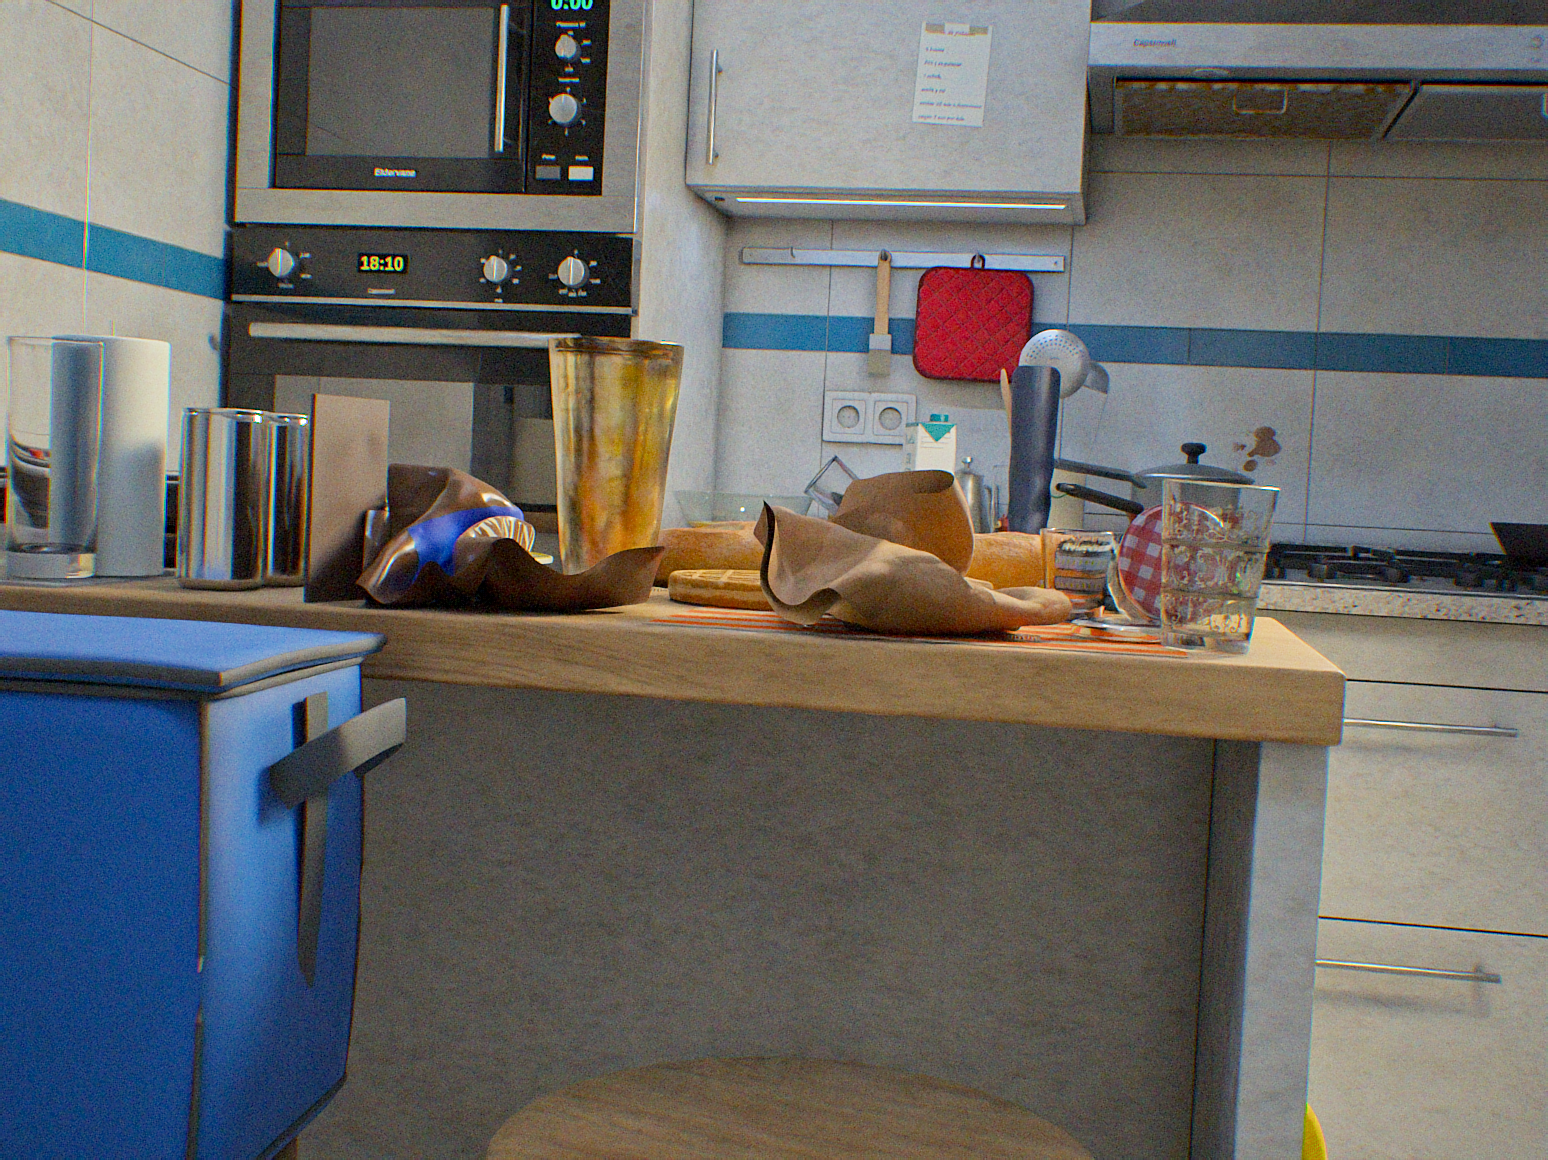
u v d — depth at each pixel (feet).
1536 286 9.751
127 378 3.918
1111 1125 4.670
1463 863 8.119
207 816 2.707
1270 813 3.287
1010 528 8.376
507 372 8.702
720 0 9.350
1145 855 4.626
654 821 4.842
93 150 7.791
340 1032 3.301
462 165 8.751
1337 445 9.962
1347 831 8.199
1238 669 3.223
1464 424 9.844
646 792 4.843
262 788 2.849
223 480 3.744
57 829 2.706
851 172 9.273
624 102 8.549
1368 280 9.897
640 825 4.849
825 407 10.406
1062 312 10.185
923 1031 4.743
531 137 8.687
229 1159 2.819
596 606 3.694
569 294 8.632
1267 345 10.002
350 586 3.665
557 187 8.675
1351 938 8.216
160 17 8.259
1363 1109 8.239
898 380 10.357
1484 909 8.112
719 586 3.976
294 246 8.859
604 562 3.558
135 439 3.938
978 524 9.907
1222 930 3.950
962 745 4.693
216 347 8.946
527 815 4.902
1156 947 4.631
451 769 4.933
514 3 8.673
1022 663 3.286
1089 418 10.184
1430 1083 8.184
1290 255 9.962
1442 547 9.891
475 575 3.505
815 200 9.508
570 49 8.562
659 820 4.840
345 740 2.898
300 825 3.020
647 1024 4.870
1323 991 8.247
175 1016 2.703
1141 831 4.625
